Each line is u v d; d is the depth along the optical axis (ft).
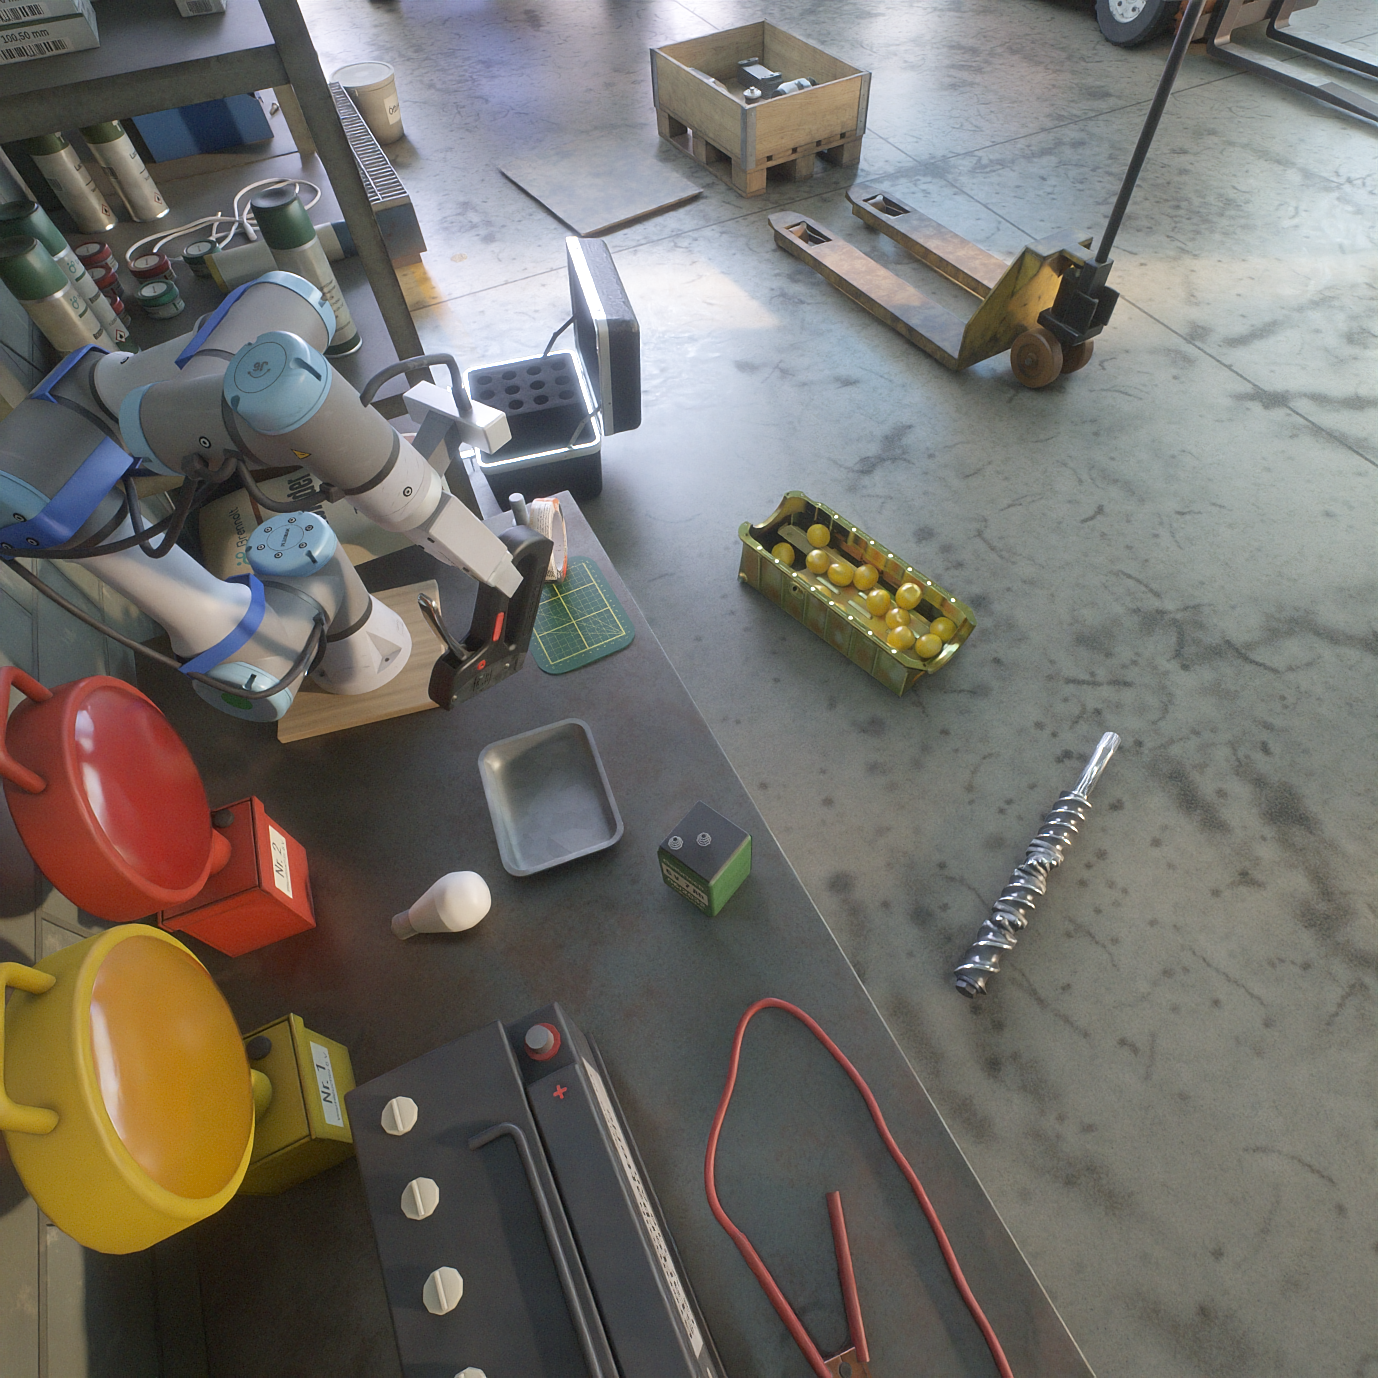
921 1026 5.066
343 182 2.977
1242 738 6.132
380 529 4.681
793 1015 2.505
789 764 6.167
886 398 8.631
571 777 3.006
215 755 3.129
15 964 1.466
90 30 2.622
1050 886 5.543
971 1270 2.122
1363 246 9.953
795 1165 2.275
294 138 5.127
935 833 5.800
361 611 3.035
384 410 3.725
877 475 7.952
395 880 2.809
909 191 11.225
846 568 6.838
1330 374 8.571
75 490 2.073
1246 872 5.539
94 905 1.904
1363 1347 4.114
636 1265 1.699
